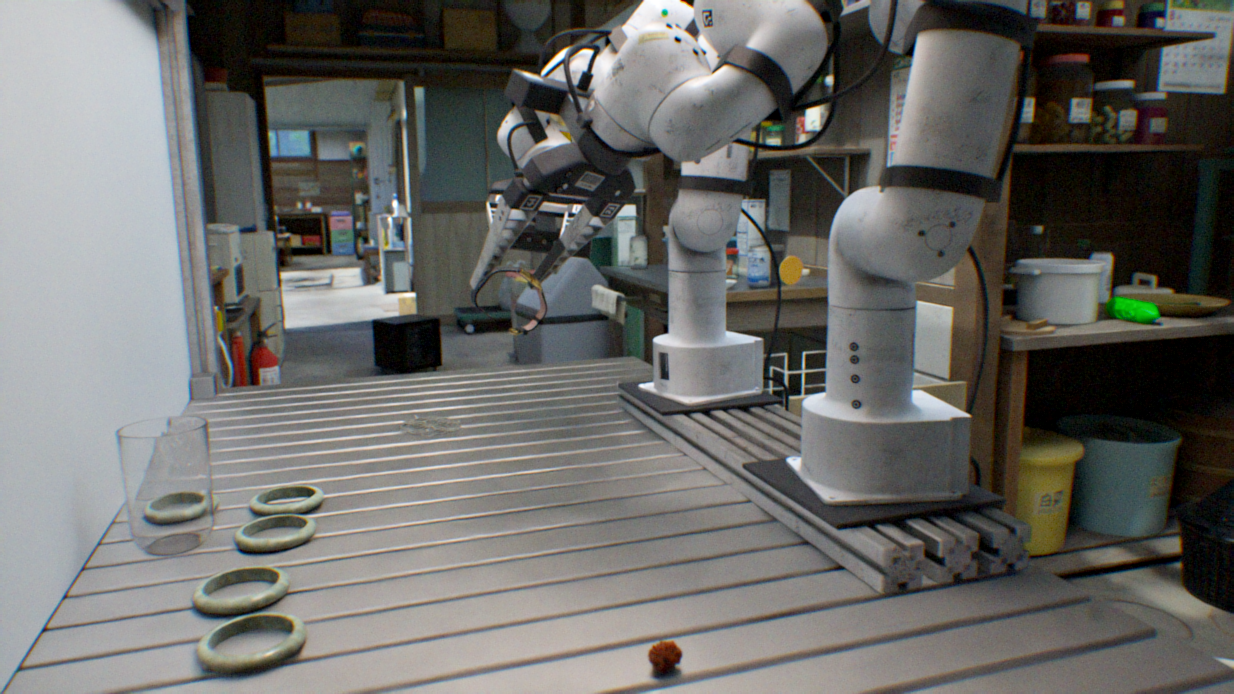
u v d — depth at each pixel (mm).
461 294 7229
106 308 925
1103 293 2778
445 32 6639
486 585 731
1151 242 3050
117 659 625
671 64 718
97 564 787
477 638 645
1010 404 2266
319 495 923
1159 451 2579
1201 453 2758
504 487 973
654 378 1209
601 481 995
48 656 631
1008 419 2274
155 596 722
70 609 702
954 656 612
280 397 1425
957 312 2187
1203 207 2694
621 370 1594
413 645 637
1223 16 2977
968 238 681
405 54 6733
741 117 725
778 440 1013
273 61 6517
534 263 7367
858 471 783
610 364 1650
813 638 638
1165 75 2947
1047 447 2515
